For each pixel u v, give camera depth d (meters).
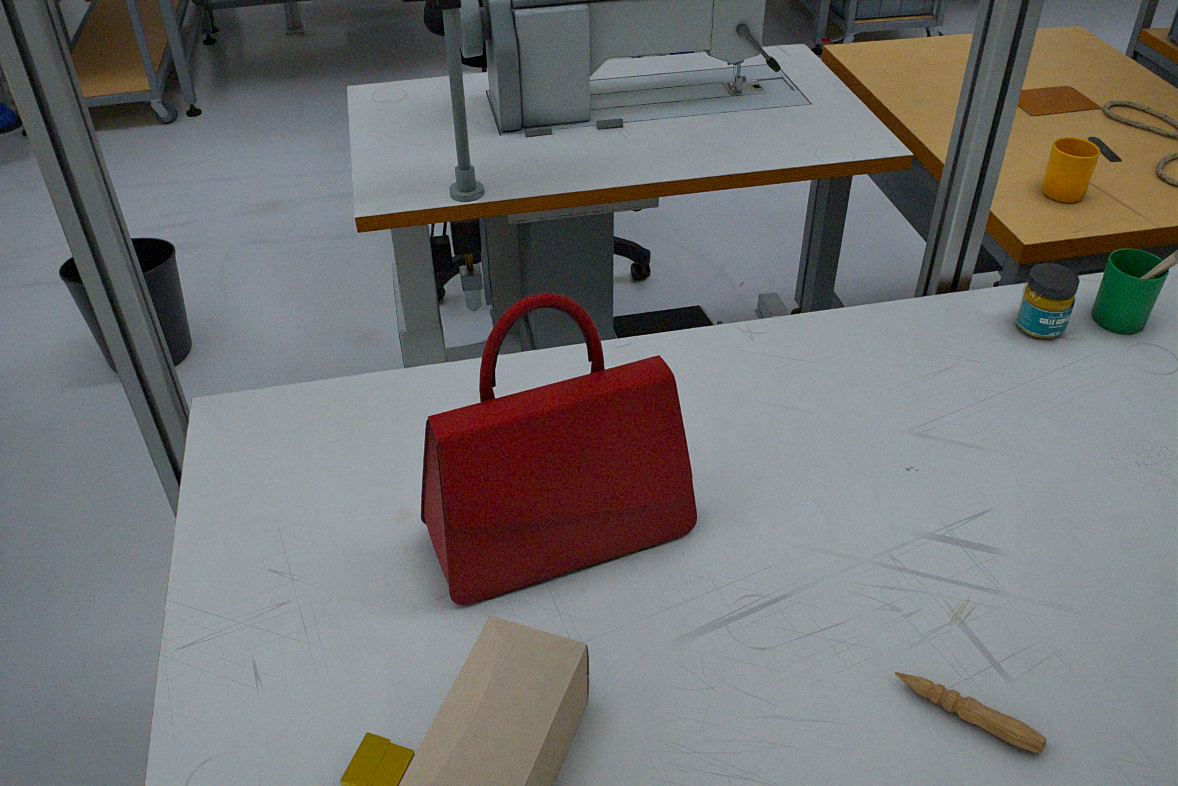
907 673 1.042
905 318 1.515
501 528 1.075
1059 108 2.068
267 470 1.278
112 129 3.744
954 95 2.120
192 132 3.710
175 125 3.758
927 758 0.968
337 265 3.014
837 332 1.489
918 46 2.326
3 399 2.556
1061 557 1.158
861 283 2.921
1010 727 0.966
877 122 1.975
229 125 3.750
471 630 1.090
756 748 0.980
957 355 1.446
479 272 2.301
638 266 2.911
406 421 1.347
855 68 2.227
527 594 1.126
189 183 3.412
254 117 3.798
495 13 1.833
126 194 3.362
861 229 3.147
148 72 3.608
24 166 3.531
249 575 1.148
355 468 1.280
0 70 3.556
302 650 1.070
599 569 1.153
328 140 3.642
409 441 1.318
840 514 1.214
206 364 2.658
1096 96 2.121
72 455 2.396
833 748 0.978
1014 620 1.091
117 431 2.460
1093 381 1.399
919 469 1.271
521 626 0.972
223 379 2.610
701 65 2.191
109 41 4.056
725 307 2.835
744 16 1.940
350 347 2.709
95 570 2.125
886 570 1.147
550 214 1.884
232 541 1.188
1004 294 1.561
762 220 3.191
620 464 1.093
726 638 1.079
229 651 1.069
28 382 2.607
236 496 1.244
